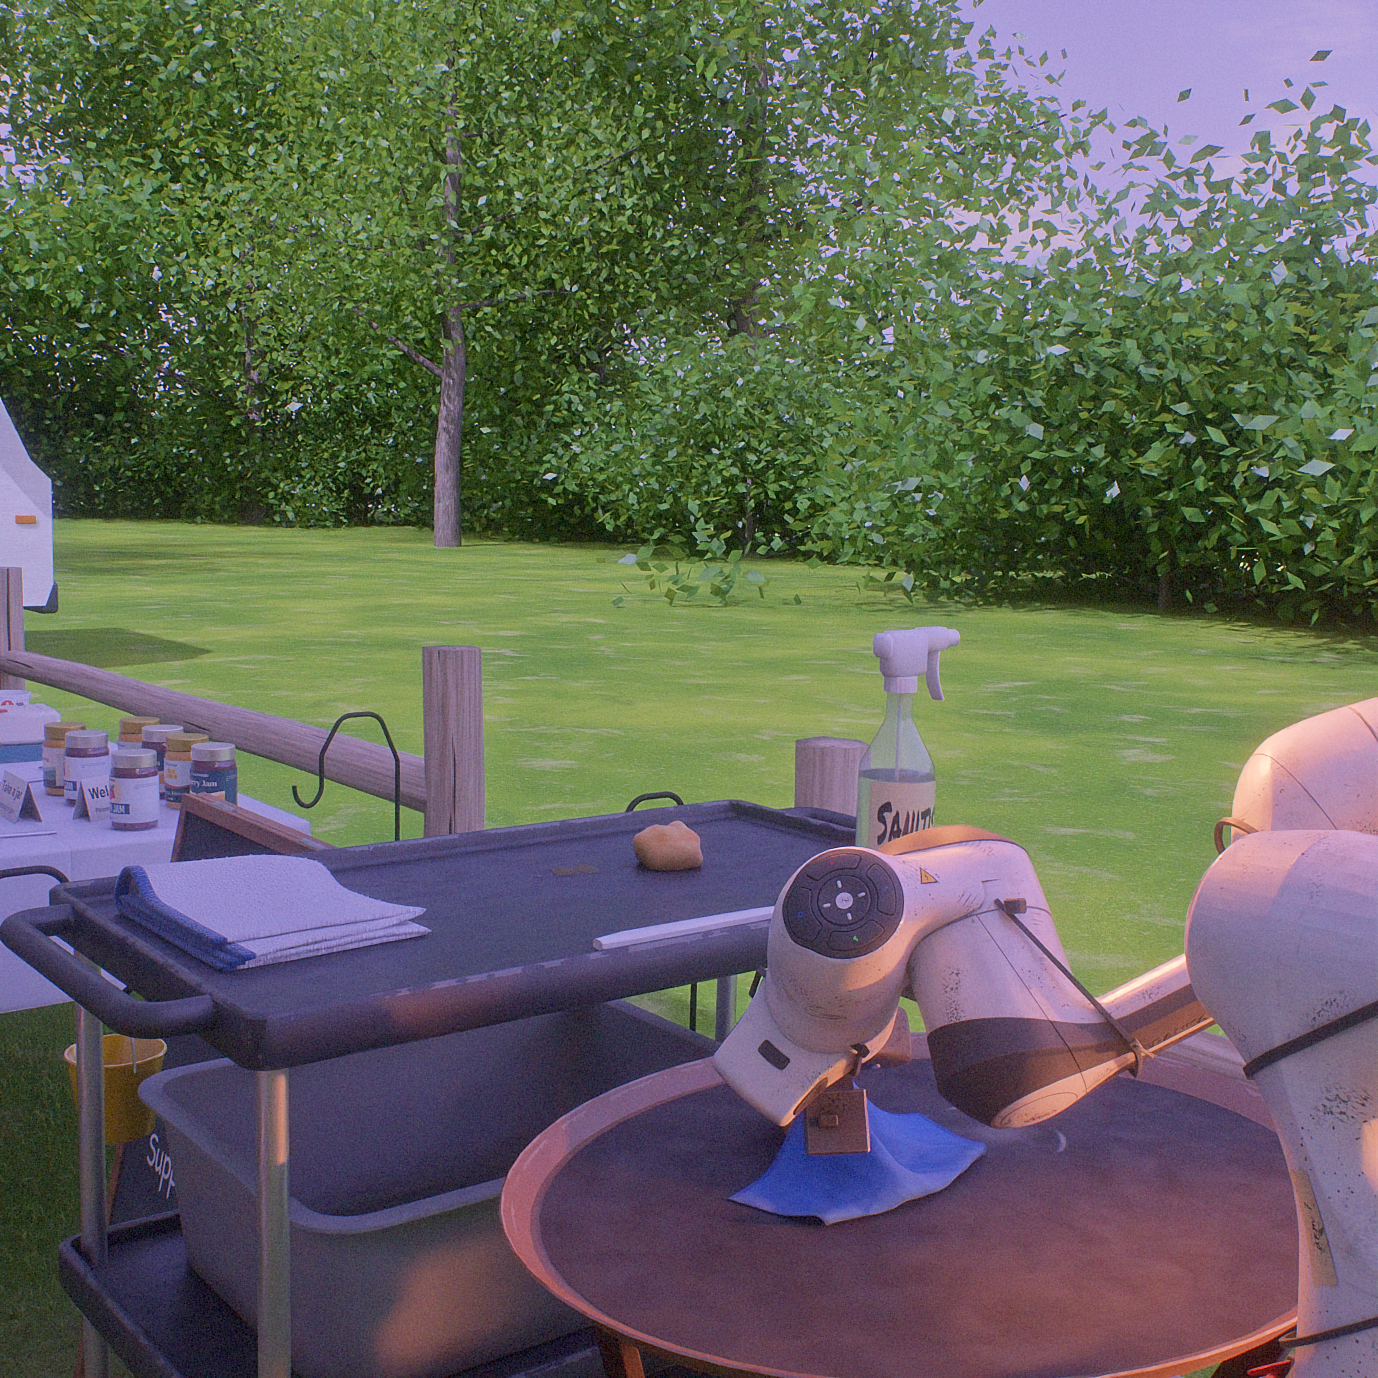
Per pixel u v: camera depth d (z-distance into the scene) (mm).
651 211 30849
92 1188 1602
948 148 29554
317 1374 1391
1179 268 16771
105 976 2573
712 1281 1078
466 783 2902
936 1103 1397
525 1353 1477
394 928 1497
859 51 34397
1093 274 16569
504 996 1348
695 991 2166
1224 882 767
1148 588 18431
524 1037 1881
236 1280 1511
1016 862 1047
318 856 1740
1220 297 14471
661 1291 1064
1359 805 992
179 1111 1548
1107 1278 1096
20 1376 2434
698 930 1536
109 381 39406
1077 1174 1260
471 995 1329
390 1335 1383
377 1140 1771
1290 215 15632
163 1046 1723
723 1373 964
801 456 24883
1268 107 15904
